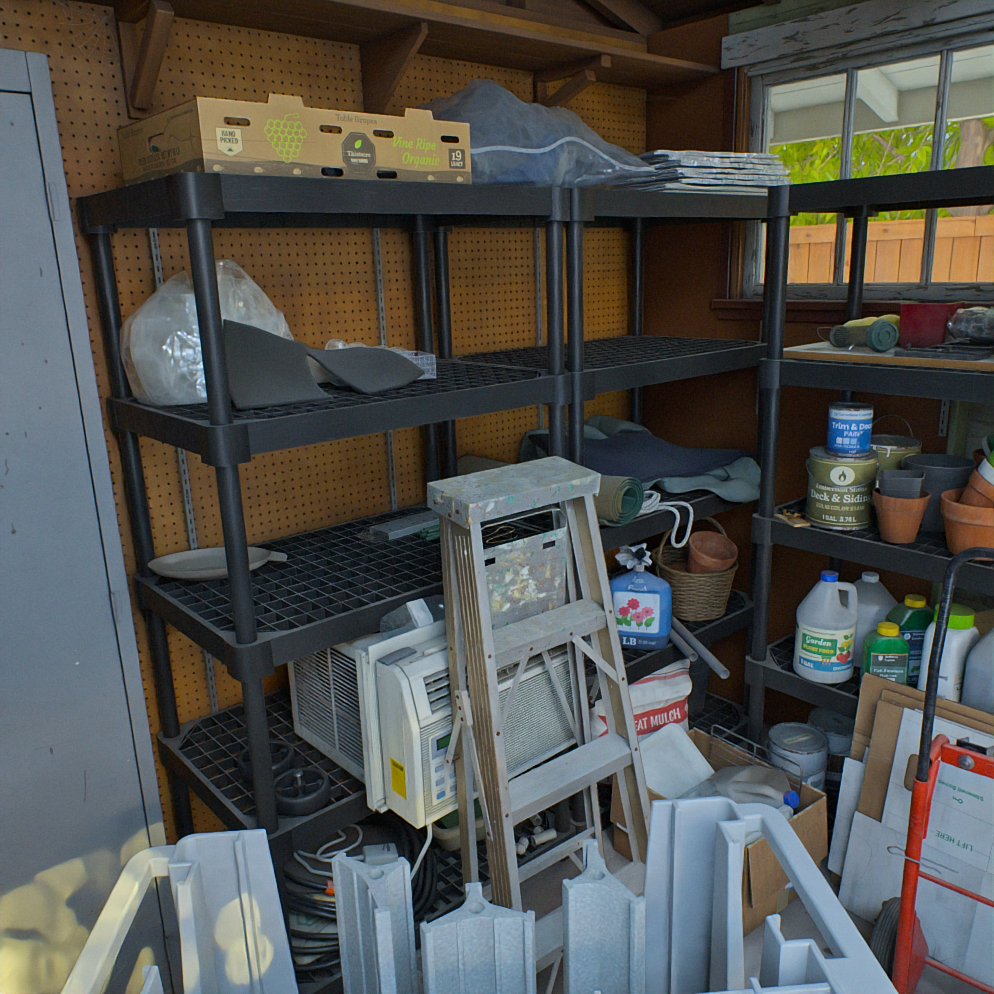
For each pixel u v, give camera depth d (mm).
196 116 1469
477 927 1131
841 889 2235
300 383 1881
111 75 1885
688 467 2669
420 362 2092
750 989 977
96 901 1728
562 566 1859
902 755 2122
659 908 1356
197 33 1986
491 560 2142
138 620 2140
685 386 3092
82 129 1867
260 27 2054
